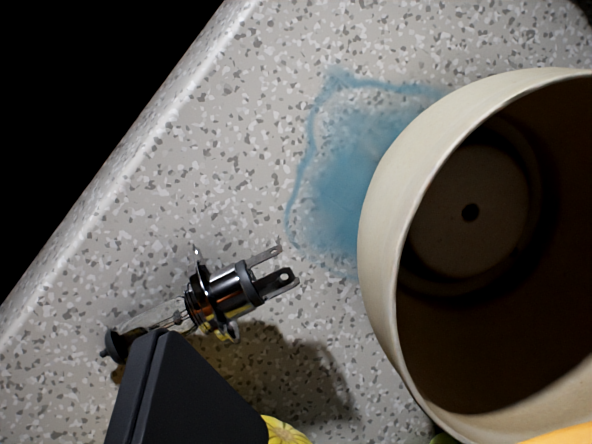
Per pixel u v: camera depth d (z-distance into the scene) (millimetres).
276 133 492
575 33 531
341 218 514
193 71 478
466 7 508
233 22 475
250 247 502
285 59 485
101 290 484
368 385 543
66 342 484
